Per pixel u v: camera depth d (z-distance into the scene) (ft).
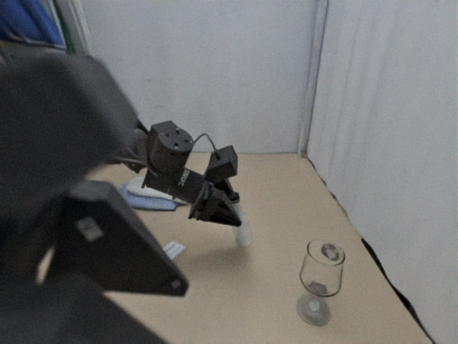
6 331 0.242
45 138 0.228
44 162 0.234
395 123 1.689
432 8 1.452
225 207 1.615
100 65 0.355
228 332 1.391
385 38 1.835
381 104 1.813
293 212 2.419
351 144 2.309
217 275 1.738
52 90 0.217
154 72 3.343
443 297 1.325
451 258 1.268
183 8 3.023
